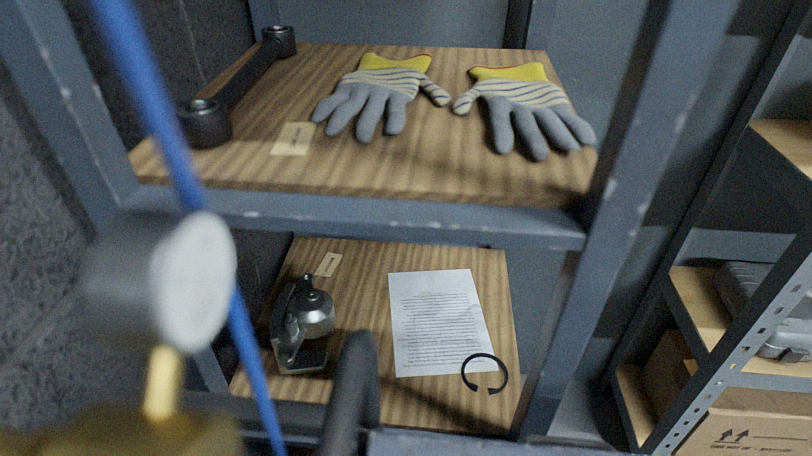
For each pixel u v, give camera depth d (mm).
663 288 994
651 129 297
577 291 398
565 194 385
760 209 907
